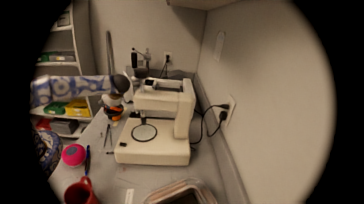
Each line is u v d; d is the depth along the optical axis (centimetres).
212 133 65.3
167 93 45.8
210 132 68.3
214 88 73.4
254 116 37.6
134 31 102.8
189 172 51.3
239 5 48.0
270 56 31.9
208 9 87.0
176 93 46.6
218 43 70.8
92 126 64.8
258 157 34.2
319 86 19.2
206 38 97.4
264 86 34.0
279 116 28.3
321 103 18.8
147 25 101.1
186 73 122.5
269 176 29.3
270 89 31.7
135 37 105.4
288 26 25.6
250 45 41.0
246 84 42.7
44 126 131.1
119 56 112.7
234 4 52.3
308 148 20.6
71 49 104.7
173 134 55.7
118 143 48.3
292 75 25.2
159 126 58.7
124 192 41.8
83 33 90.3
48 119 137.2
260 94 35.5
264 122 33.2
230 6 56.4
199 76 113.1
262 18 34.6
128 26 100.4
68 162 42.7
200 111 88.3
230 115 51.5
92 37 102.1
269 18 31.7
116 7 92.0
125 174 47.2
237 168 43.6
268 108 32.1
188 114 46.9
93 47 106.5
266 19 32.9
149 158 48.1
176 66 120.7
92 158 50.2
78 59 89.6
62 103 126.6
